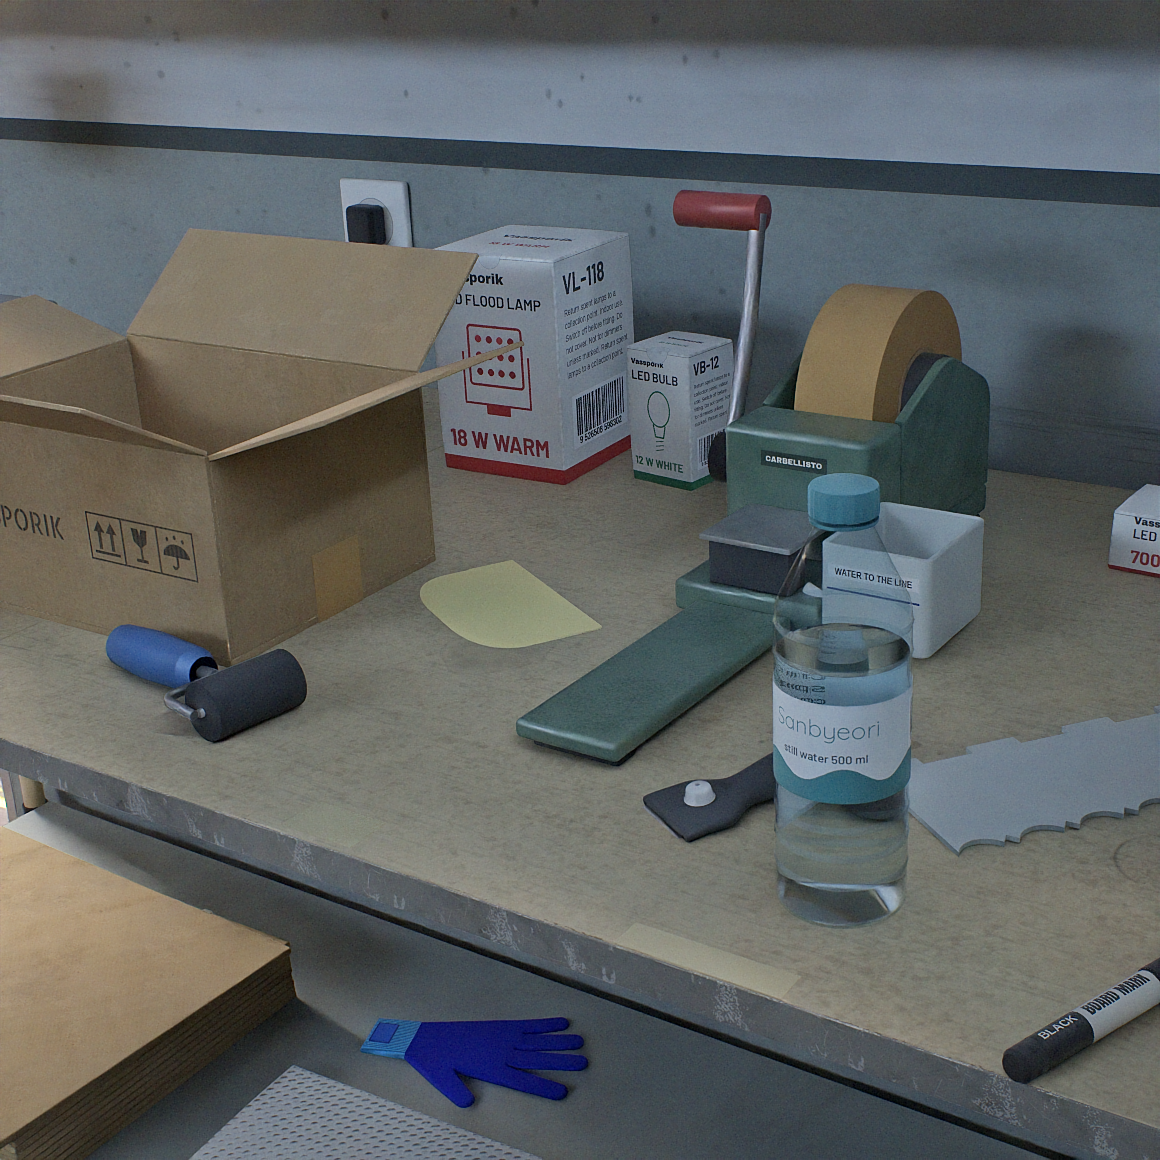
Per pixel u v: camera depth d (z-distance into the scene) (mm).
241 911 2125
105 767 1042
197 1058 1835
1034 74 1364
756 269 1235
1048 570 1259
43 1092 1689
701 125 1541
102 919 1971
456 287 1305
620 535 1367
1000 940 833
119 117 1945
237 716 1057
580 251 1448
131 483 1158
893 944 834
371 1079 1814
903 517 1180
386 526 1277
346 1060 1845
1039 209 1396
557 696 1057
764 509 1210
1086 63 1339
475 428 1513
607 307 1498
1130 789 953
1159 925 838
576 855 923
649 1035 1861
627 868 909
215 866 2226
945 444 1267
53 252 2081
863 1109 1734
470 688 1120
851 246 1499
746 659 1107
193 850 2318
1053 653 1128
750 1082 1781
